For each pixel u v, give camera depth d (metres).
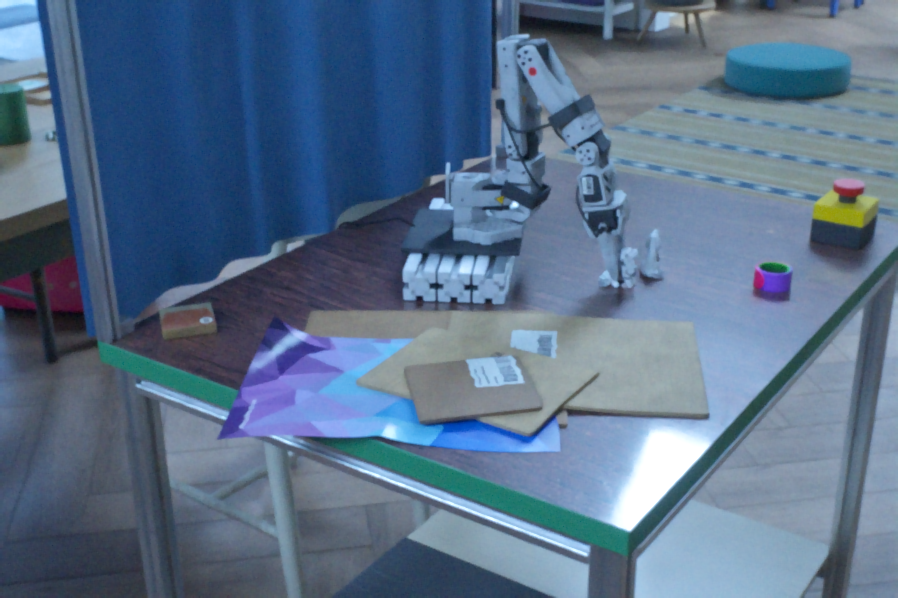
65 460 2.597
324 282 1.502
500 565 1.873
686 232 1.652
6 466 2.577
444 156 1.883
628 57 6.112
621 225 1.436
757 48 5.572
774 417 2.743
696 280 1.499
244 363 1.300
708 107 5.194
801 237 1.631
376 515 2.397
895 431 2.681
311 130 1.596
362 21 1.663
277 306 1.437
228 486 2.174
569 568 1.865
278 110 1.564
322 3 1.577
